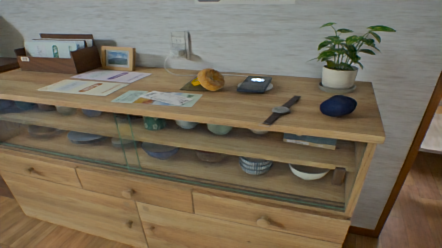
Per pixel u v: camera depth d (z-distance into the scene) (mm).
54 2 1152
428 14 800
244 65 1054
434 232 1318
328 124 647
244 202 829
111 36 1158
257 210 831
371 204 1215
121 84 947
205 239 989
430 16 801
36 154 1063
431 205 1487
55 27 1218
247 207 836
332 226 776
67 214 1201
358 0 835
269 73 1042
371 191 1180
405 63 887
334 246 816
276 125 653
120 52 1098
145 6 1046
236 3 942
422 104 937
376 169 1118
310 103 766
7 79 1045
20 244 1296
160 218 1002
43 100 848
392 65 902
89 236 1342
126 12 1081
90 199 1077
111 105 779
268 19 942
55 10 1172
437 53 845
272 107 745
